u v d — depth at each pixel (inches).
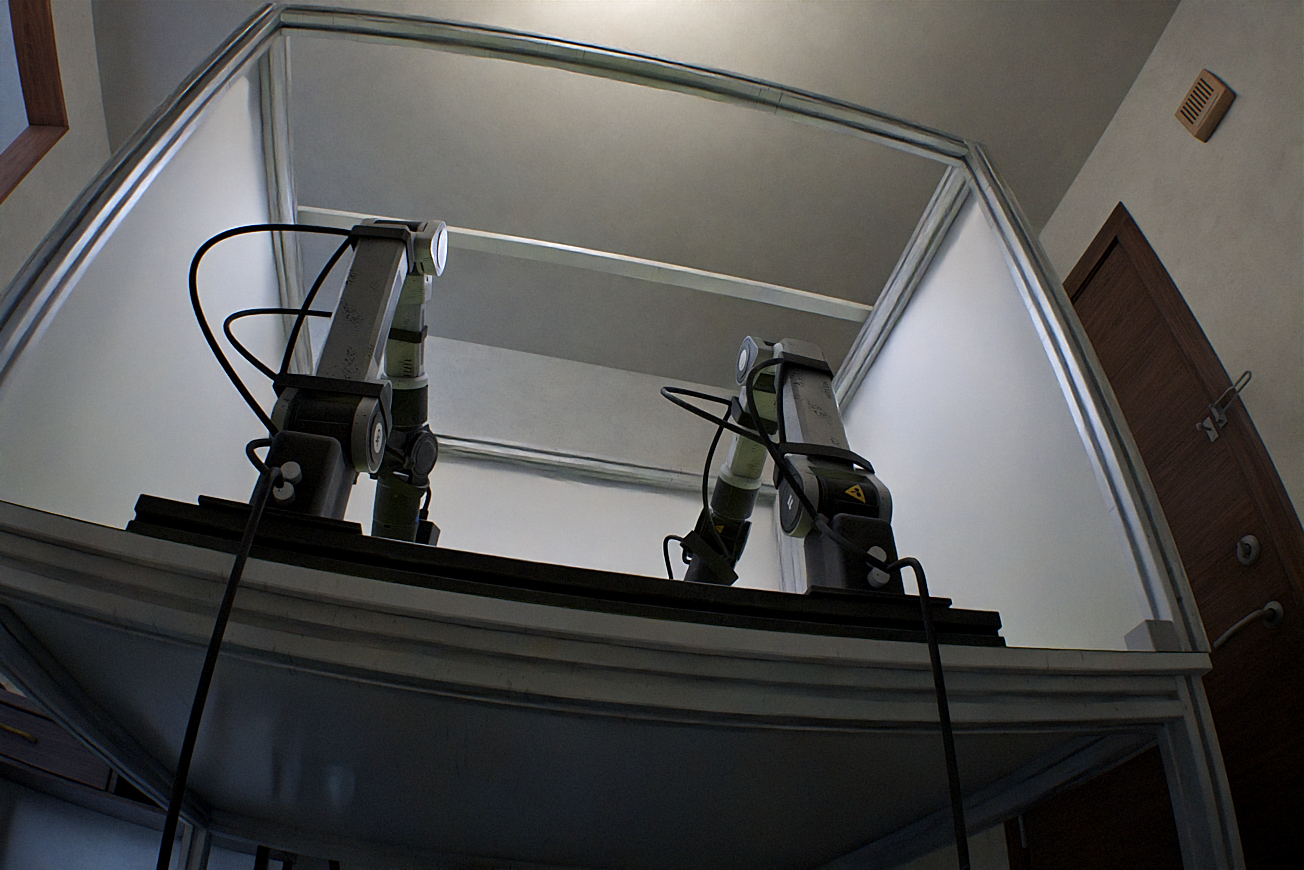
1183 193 63.41
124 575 18.70
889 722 21.81
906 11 67.91
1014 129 77.05
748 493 41.01
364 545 21.43
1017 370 42.28
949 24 68.54
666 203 86.47
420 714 26.46
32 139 62.99
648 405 103.87
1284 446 49.57
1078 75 71.18
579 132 79.56
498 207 86.79
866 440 61.62
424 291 34.52
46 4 54.22
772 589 71.08
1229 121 57.02
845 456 30.33
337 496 24.03
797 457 30.35
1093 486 34.41
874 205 85.87
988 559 42.39
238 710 27.95
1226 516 54.86
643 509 73.41
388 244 30.10
